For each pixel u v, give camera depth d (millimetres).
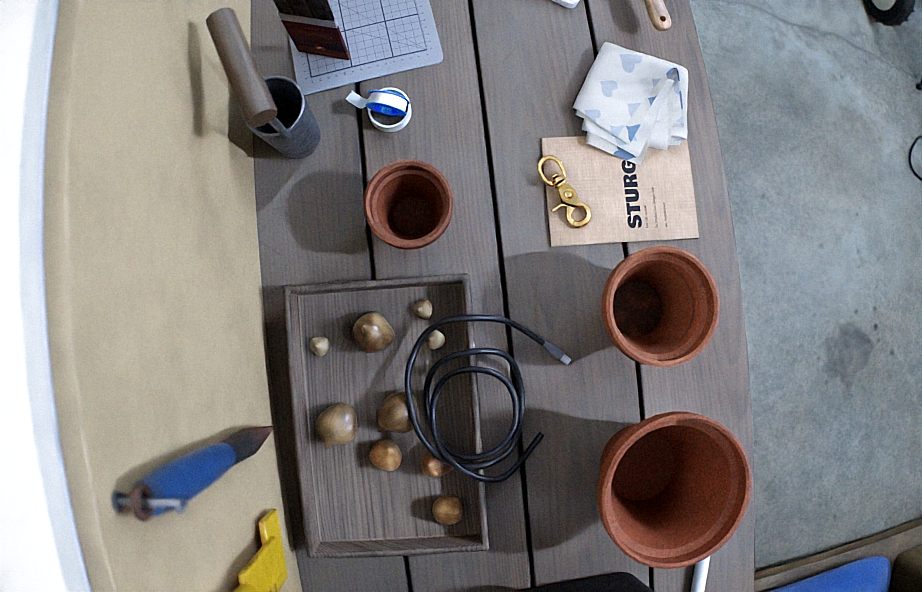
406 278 652
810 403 1561
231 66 471
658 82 678
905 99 1596
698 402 696
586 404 694
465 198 699
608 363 696
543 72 705
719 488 597
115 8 358
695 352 591
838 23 1600
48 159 308
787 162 1581
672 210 698
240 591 441
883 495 1556
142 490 322
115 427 340
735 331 699
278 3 575
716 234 702
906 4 1402
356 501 679
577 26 708
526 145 702
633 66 678
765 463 1554
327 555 640
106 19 346
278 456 675
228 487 512
